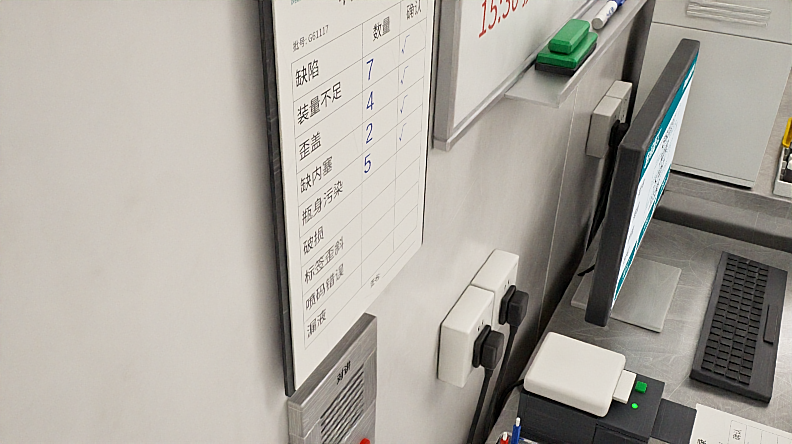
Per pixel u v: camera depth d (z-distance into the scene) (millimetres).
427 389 915
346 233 563
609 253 1133
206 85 399
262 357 529
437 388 953
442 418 1014
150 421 431
